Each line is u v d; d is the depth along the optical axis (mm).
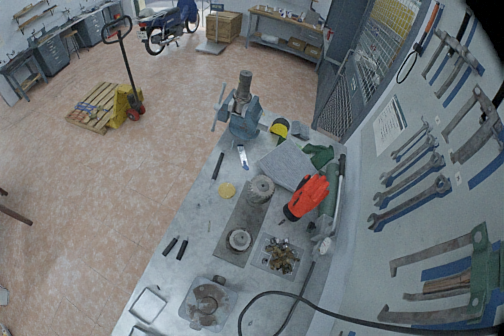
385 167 482
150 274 655
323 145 893
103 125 1973
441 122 219
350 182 761
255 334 563
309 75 2633
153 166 1869
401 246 311
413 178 310
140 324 578
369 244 451
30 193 1759
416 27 237
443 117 209
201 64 2645
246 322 583
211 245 699
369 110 709
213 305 545
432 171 255
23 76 2499
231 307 556
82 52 3228
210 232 719
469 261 94
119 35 1176
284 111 2204
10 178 1855
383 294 303
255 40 2746
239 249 582
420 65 274
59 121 2221
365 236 488
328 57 1344
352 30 974
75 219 1644
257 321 583
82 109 2114
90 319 1277
